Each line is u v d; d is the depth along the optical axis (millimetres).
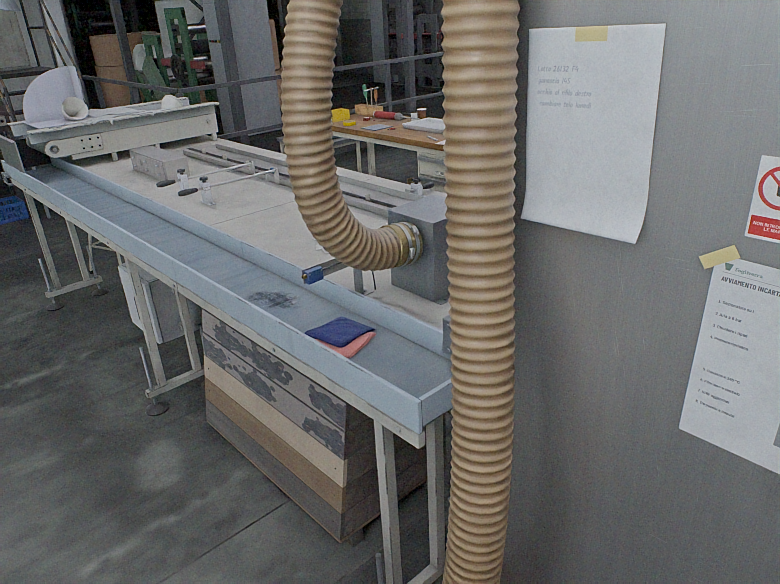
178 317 2928
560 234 1006
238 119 7793
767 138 738
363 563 2060
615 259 946
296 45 1272
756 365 838
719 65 751
